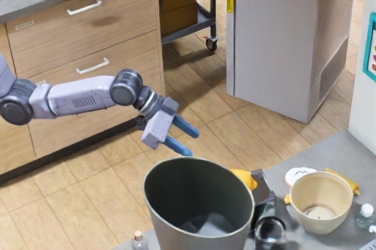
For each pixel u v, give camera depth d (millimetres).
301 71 3260
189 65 3764
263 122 3430
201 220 1691
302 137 3357
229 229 1658
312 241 1782
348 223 1835
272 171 1979
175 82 3642
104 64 2936
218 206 1663
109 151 3213
